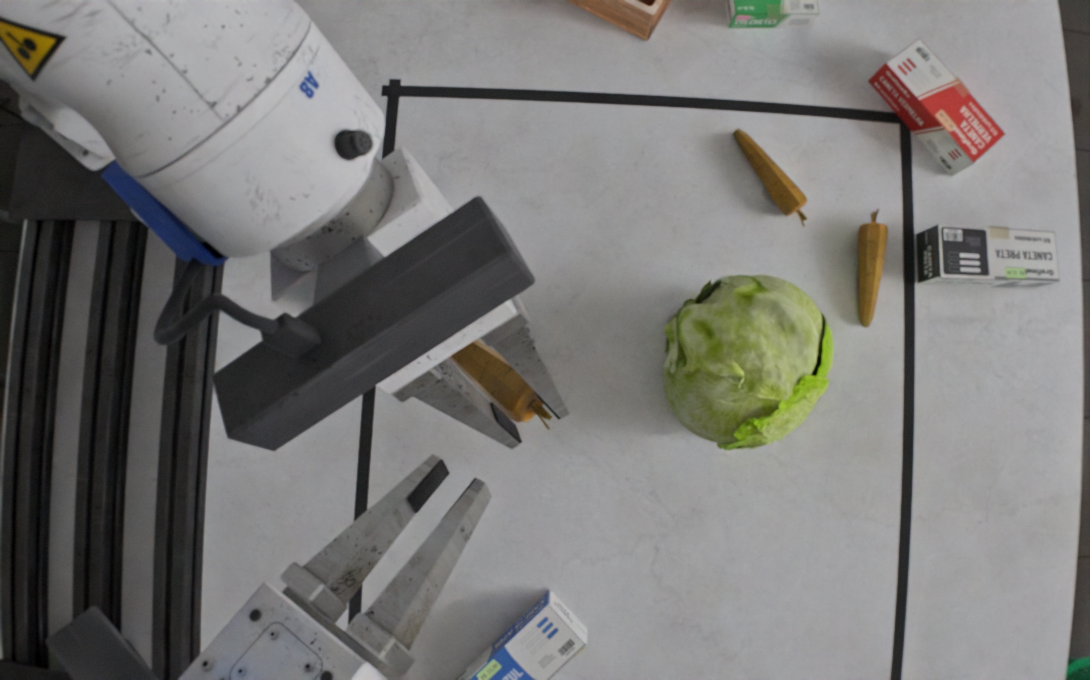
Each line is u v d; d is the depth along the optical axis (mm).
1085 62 1513
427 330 228
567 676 705
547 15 760
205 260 254
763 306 600
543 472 722
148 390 728
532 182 745
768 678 705
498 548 716
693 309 622
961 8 763
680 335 620
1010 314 734
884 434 724
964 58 757
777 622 709
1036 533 716
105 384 688
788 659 706
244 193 214
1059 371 729
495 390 417
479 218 222
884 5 762
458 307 225
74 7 160
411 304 219
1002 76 756
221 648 308
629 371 730
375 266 229
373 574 714
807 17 734
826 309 735
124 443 714
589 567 714
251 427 226
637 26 737
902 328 733
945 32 760
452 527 355
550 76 755
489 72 755
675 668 706
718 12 761
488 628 709
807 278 737
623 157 748
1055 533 715
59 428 725
